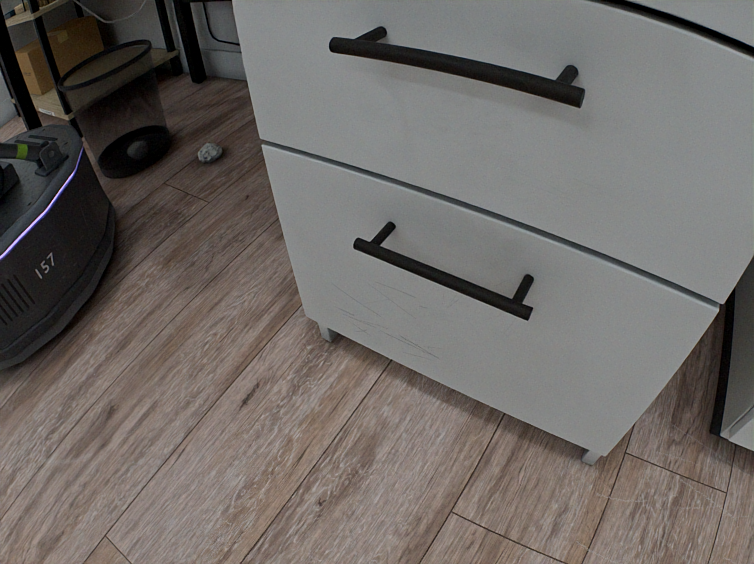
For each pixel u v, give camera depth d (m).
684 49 0.192
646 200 0.267
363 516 0.523
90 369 0.665
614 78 0.227
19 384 0.638
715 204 0.238
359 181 0.400
